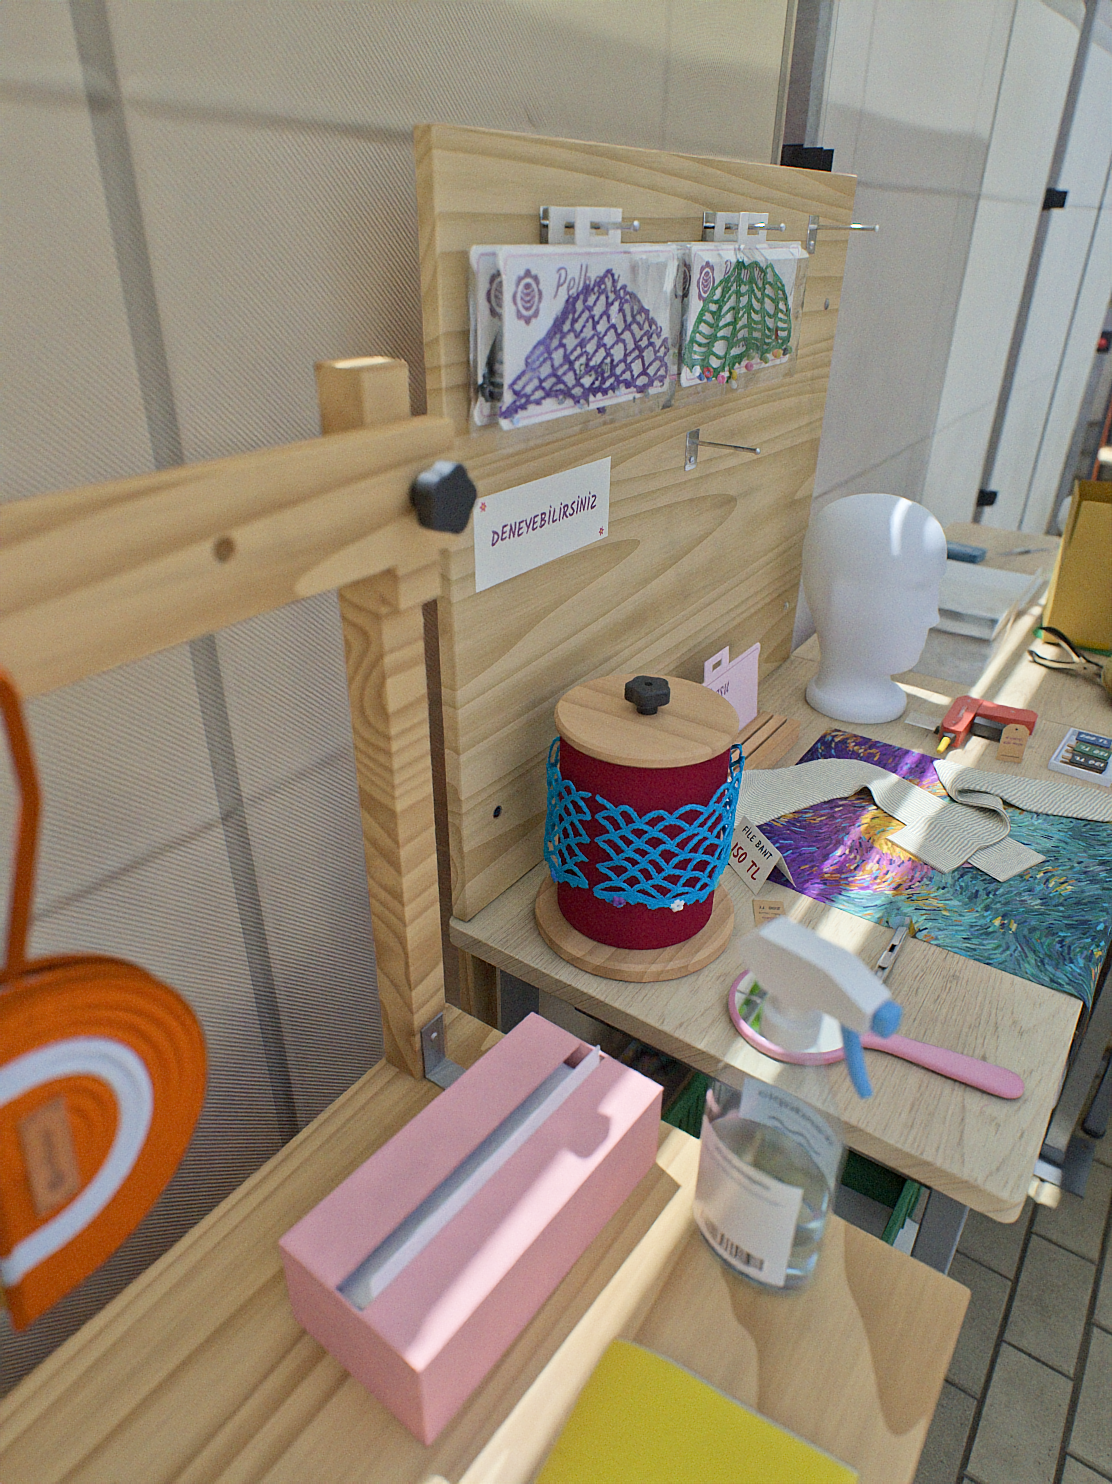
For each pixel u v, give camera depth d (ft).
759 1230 1.866
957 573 6.275
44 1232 1.293
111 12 1.710
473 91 2.463
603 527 2.971
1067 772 3.833
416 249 2.455
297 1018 2.939
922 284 5.908
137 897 2.311
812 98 3.909
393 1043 2.424
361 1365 1.756
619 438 2.905
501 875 3.066
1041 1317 4.482
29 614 1.195
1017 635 5.402
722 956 2.858
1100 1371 4.271
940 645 5.257
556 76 2.701
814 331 3.904
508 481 2.513
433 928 2.280
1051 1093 2.423
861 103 4.416
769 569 4.245
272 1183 2.166
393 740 1.957
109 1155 1.347
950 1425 4.071
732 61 3.433
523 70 2.588
